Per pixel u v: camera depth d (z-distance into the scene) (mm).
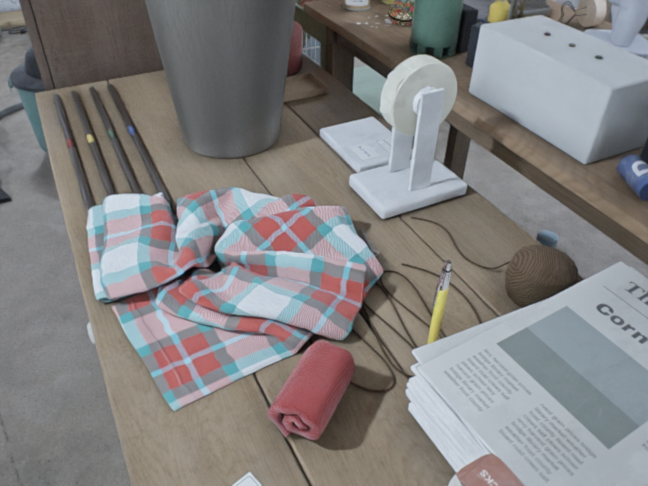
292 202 740
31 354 1587
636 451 445
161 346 615
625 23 1017
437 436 524
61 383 1513
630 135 785
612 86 707
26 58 2116
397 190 825
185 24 780
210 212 752
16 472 1314
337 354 548
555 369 508
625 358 518
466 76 1006
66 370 1547
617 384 495
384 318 659
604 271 612
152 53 1219
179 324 639
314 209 725
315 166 914
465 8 1055
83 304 1743
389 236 777
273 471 510
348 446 531
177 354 607
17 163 2373
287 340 609
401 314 664
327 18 1244
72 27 1116
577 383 496
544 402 480
